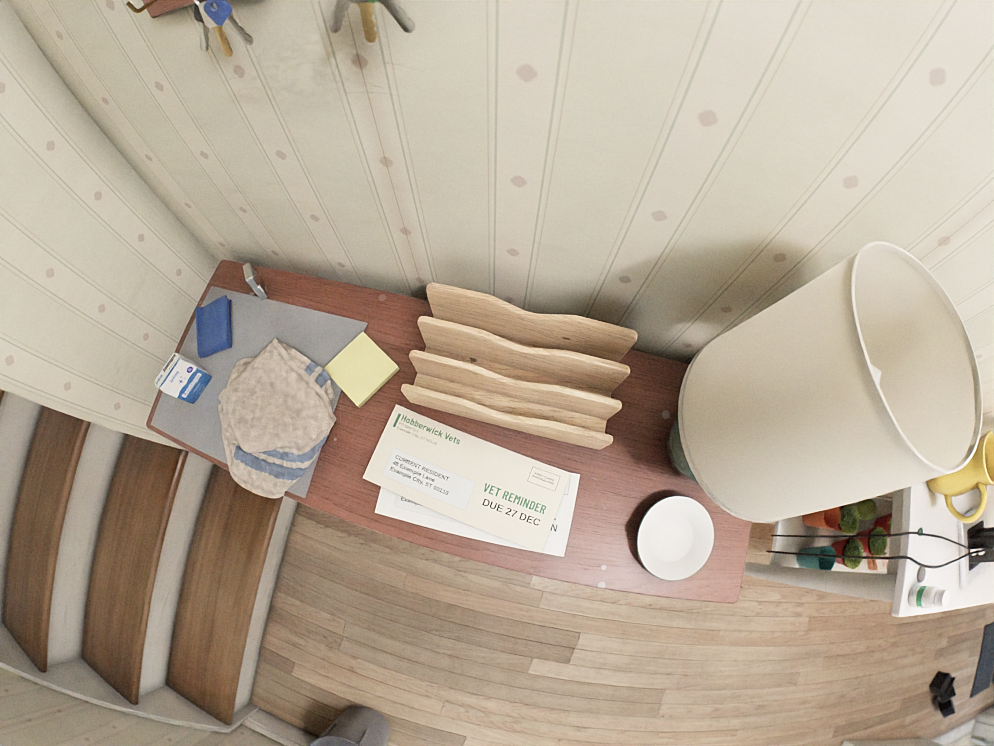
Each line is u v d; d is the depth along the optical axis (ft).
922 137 0.468
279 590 3.596
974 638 2.648
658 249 1.186
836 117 0.560
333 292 1.878
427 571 3.741
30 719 0.935
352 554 3.783
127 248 1.447
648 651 3.391
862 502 2.724
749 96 0.622
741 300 1.274
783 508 0.834
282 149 1.135
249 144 1.125
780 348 0.731
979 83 0.278
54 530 1.985
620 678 3.292
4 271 0.800
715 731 2.938
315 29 0.700
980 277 0.642
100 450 2.621
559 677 3.323
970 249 0.600
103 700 1.740
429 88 0.843
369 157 1.119
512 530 1.481
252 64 0.802
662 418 1.659
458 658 3.408
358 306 1.849
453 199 1.232
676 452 1.420
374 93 0.880
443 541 1.483
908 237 0.709
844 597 3.396
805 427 0.652
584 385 1.679
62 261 1.086
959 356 0.550
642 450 1.611
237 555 3.163
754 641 3.332
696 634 3.426
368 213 1.403
